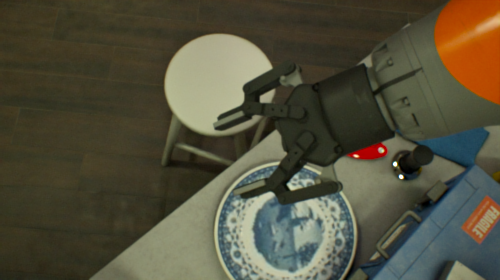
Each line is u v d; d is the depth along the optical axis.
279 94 1.945
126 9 2.030
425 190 0.977
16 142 1.822
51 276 1.678
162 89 1.924
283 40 2.024
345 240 0.916
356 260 0.926
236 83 1.347
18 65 1.922
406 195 0.972
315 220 0.935
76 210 1.755
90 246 1.717
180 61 1.357
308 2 2.091
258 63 1.368
